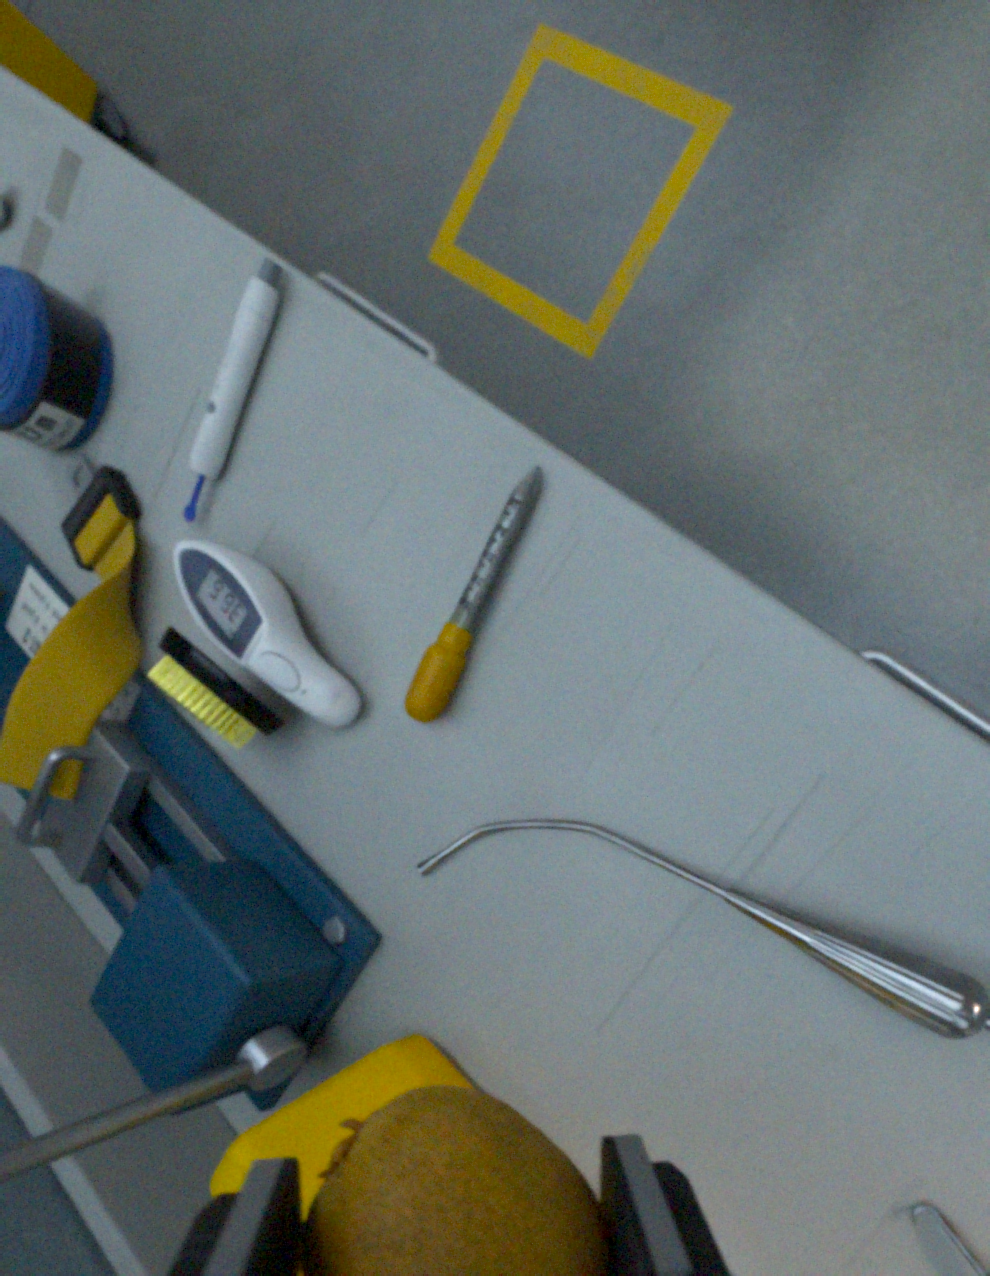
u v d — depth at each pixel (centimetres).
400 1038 42.1
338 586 42.8
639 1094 35.8
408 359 40.0
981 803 29.0
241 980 36.7
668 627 34.3
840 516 110.3
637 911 35.5
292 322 43.5
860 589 109.5
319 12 149.2
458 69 135.7
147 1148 44.1
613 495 35.2
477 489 38.5
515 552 37.6
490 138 133.4
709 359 117.9
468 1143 12.8
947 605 104.6
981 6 100.0
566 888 37.1
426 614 40.2
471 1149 12.7
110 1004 41.3
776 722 32.3
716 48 115.5
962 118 101.5
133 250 49.3
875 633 108.9
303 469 43.6
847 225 108.3
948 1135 30.0
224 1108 48.8
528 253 131.0
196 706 39.3
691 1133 34.8
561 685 36.8
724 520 117.9
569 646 36.5
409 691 38.3
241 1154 32.4
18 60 154.5
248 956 37.7
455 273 137.7
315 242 152.1
